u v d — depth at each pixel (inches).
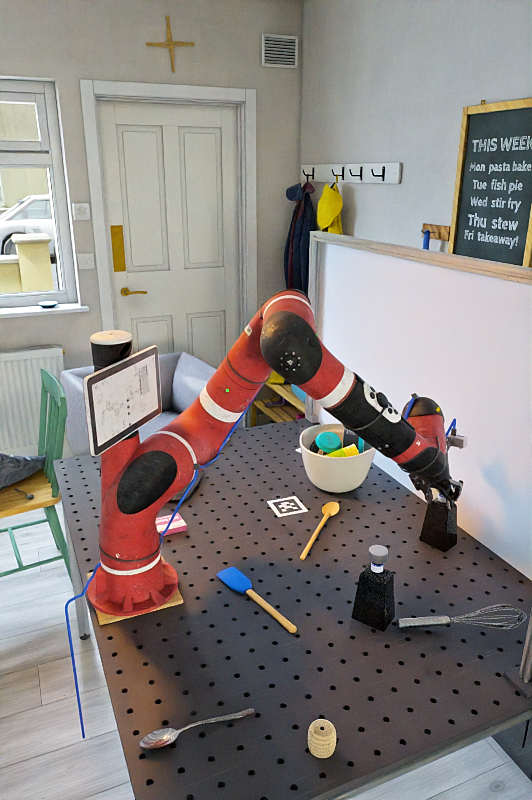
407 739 41.73
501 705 44.41
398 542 63.97
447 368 64.95
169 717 43.38
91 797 67.98
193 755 40.56
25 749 73.62
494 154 88.69
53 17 116.40
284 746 41.20
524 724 66.09
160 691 45.55
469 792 68.60
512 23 83.05
